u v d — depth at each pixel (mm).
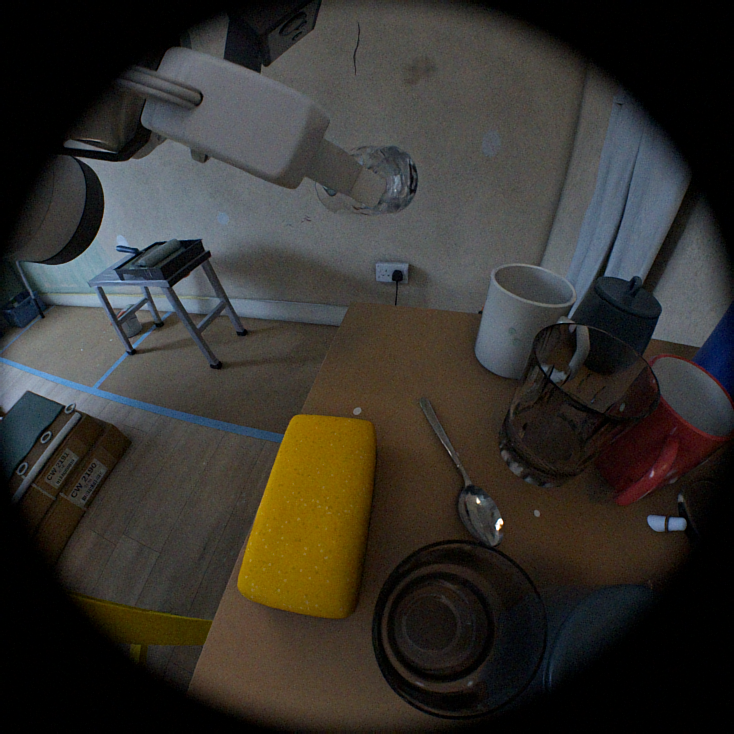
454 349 324
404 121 915
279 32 116
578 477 208
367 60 789
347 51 775
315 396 283
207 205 1286
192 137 88
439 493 210
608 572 154
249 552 146
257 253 1429
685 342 394
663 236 403
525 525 187
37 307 1903
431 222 1157
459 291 1347
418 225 1177
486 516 192
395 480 219
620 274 514
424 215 1143
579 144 778
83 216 178
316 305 1566
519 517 192
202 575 757
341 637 145
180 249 1264
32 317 1982
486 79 759
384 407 270
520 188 982
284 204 1225
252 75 80
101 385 1357
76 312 1979
